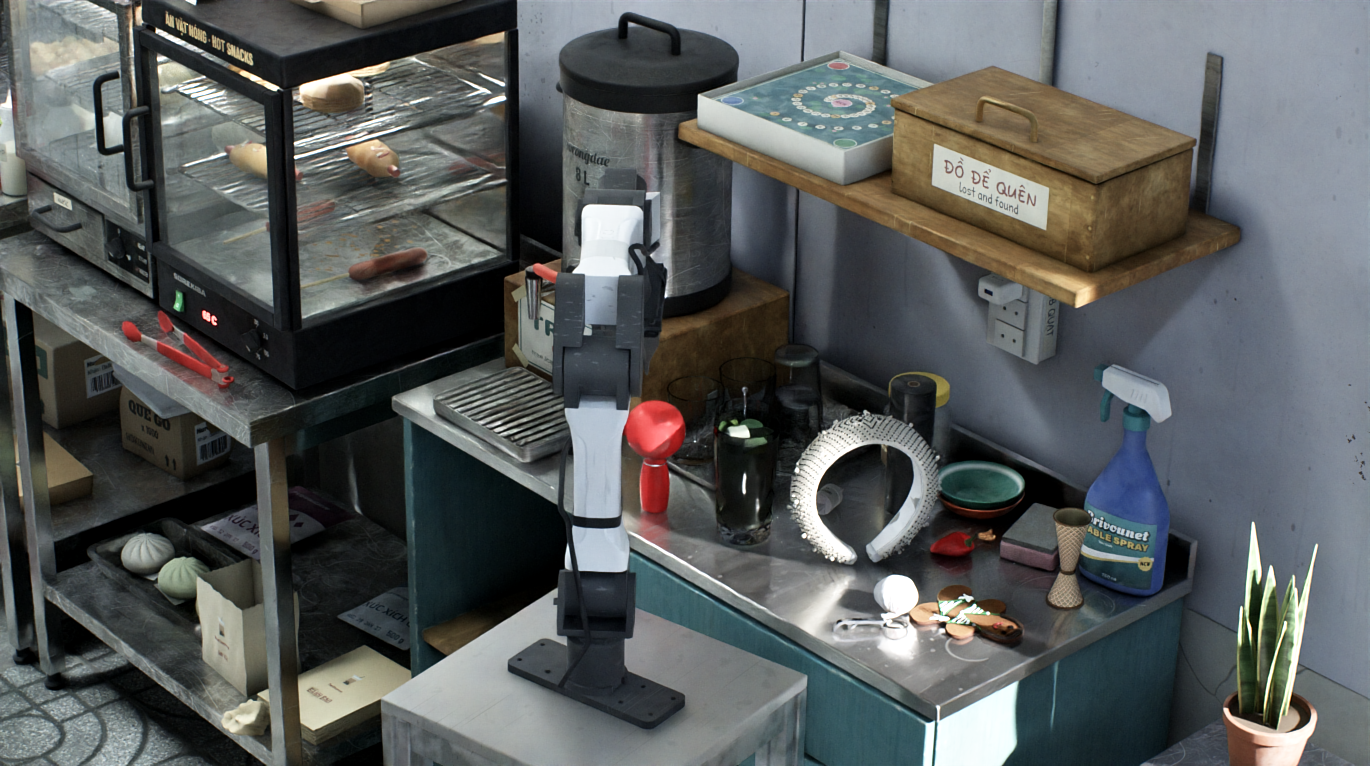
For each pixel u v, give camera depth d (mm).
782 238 3882
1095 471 3560
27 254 4315
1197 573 3477
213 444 4921
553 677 3169
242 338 3918
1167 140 3182
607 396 3038
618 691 3145
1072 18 3370
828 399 3825
